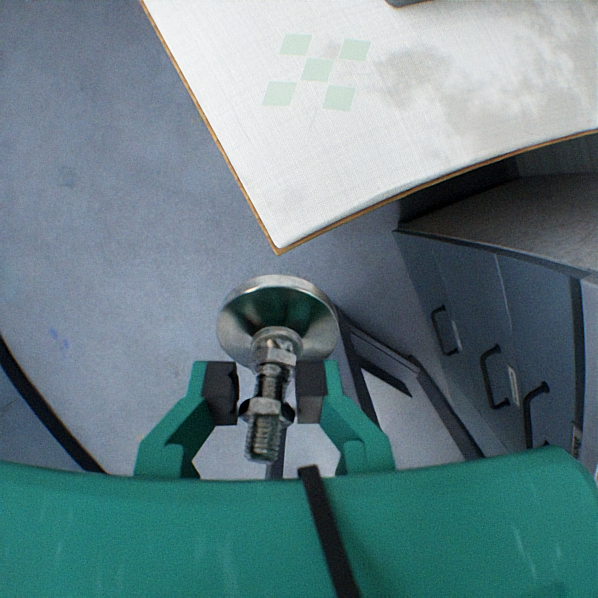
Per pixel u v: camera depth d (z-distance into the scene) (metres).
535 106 0.154
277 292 0.108
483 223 0.513
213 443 1.327
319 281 1.056
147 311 1.053
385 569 0.057
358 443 0.086
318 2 0.122
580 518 0.064
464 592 0.053
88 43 0.576
